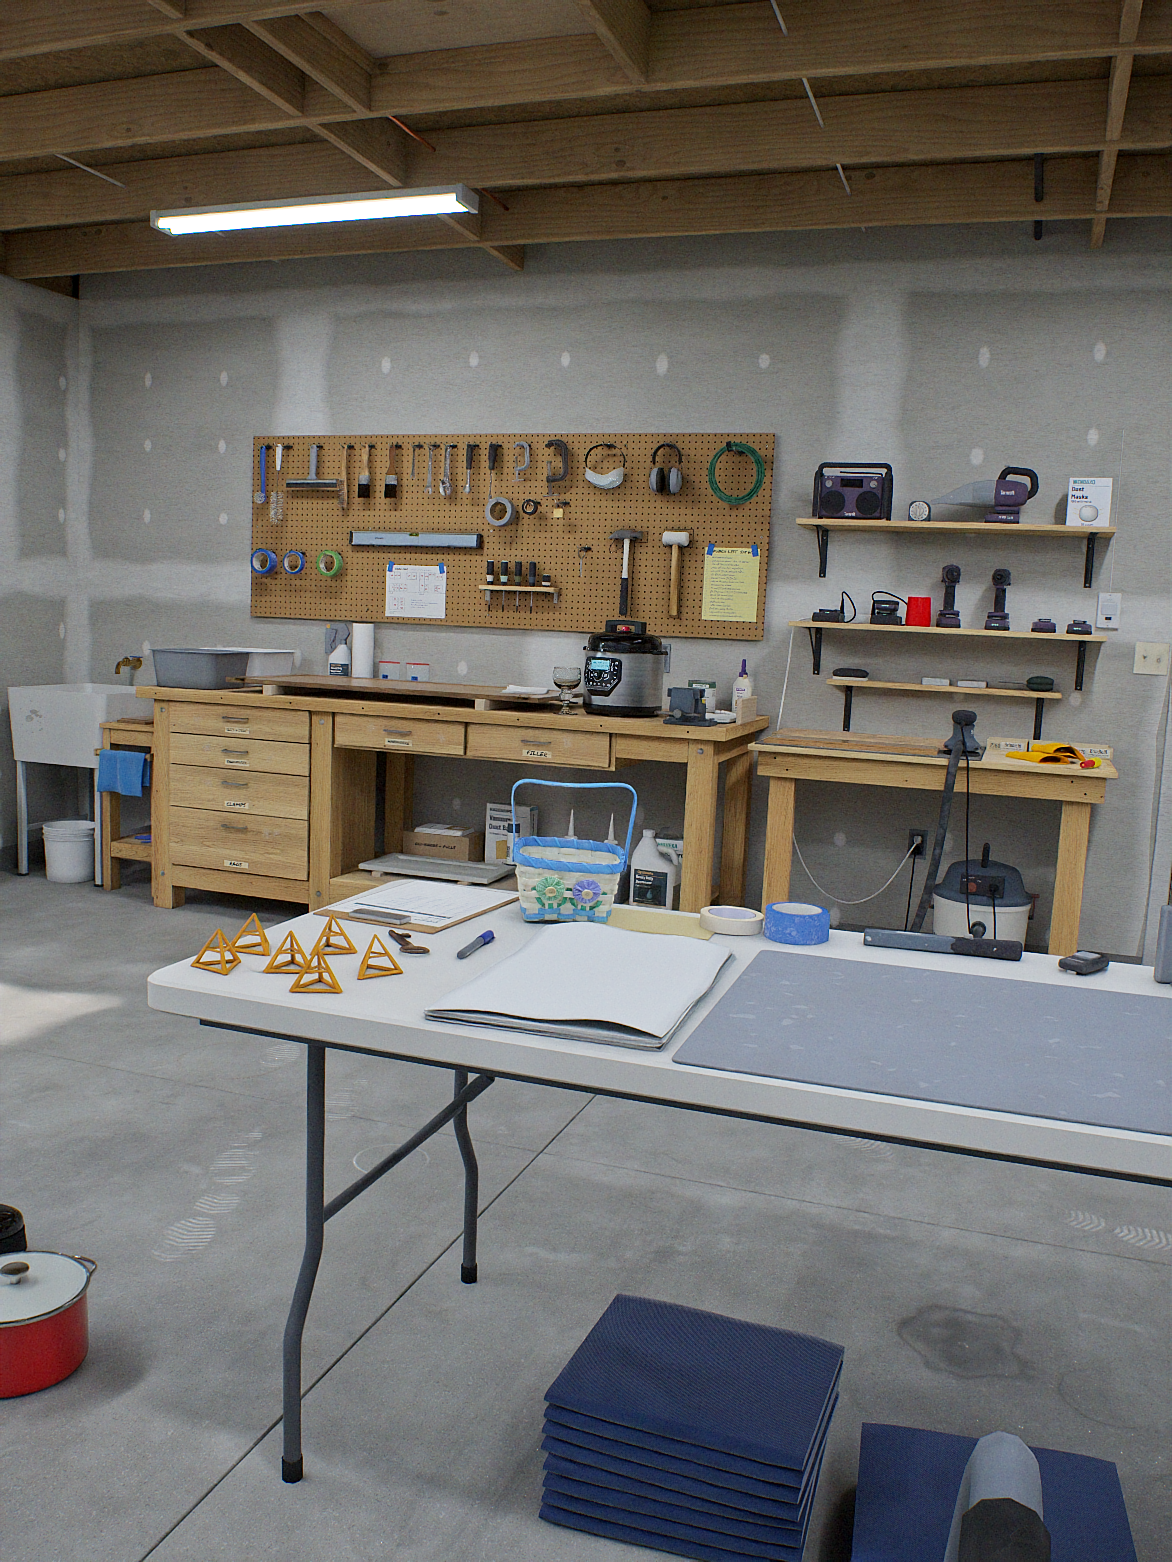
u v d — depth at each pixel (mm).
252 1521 1683
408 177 4072
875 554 4724
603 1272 2404
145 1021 3714
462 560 5241
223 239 5002
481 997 1590
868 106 3592
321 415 5408
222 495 5610
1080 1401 2039
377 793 5516
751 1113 1422
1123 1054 1529
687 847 4355
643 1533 1670
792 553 4825
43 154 3834
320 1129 1761
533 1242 2509
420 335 5222
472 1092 1948
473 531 5212
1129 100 3370
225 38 3141
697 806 4328
